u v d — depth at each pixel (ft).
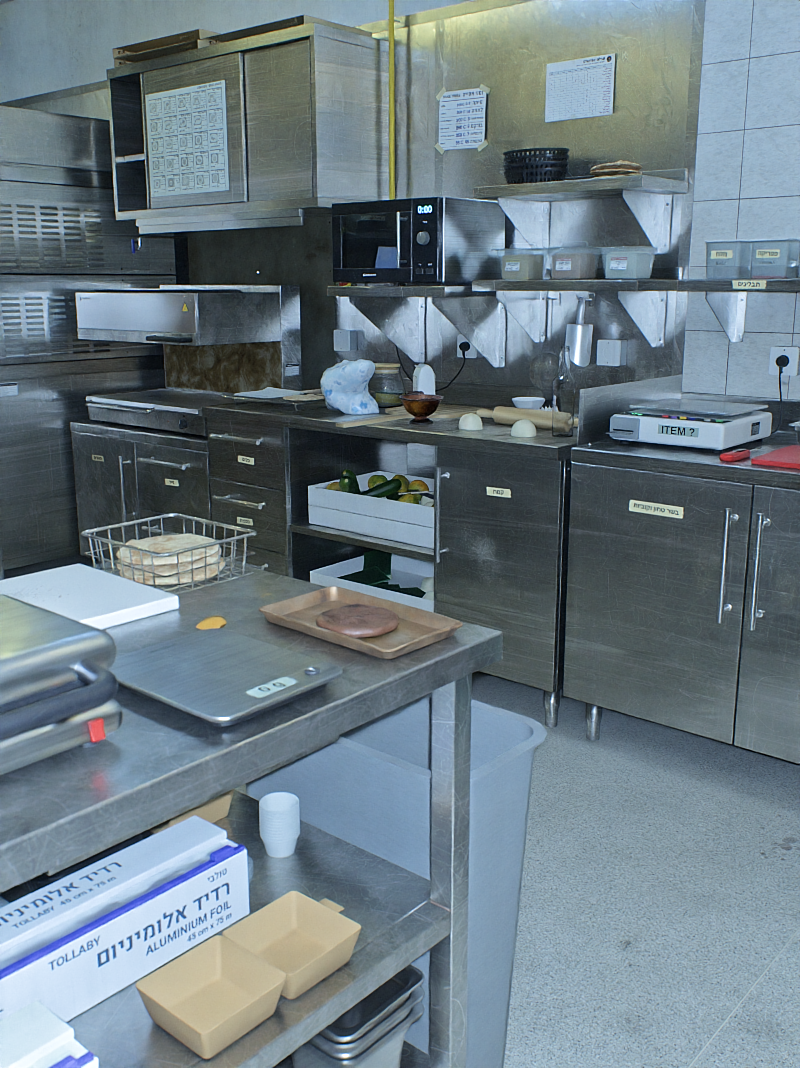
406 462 13.855
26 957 3.864
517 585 10.279
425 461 13.660
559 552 9.923
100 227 14.995
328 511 12.134
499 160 12.190
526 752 5.327
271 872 5.055
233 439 12.419
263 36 12.408
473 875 5.279
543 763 9.841
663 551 9.167
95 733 3.306
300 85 12.280
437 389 13.155
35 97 17.996
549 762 9.861
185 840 4.643
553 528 9.879
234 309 13.342
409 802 5.238
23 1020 3.510
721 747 10.173
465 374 13.073
